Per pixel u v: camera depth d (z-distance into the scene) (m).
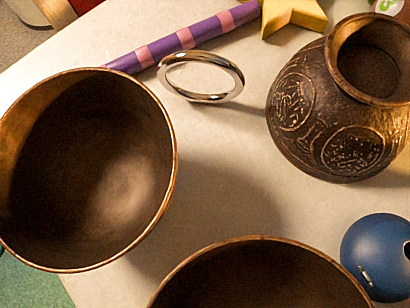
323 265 0.145
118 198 0.214
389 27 0.174
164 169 0.200
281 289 0.185
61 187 0.212
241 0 0.278
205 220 0.229
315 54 0.198
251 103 0.253
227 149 0.243
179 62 0.198
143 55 0.251
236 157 0.241
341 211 0.223
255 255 0.172
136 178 0.217
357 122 0.181
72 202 0.211
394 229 0.177
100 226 0.204
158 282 0.219
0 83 0.279
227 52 0.268
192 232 0.227
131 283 0.220
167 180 0.192
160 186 0.202
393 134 0.183
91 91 0.193
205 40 0.265
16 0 0.803
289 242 0.140
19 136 0.185
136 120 0.208
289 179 0.233
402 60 0.176
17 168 0.187
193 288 0.175
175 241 0.226
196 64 0.267
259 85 0.257
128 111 0.204
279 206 0.228
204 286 0.181
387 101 0.156
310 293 0.174
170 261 0.222
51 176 0.209
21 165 0.190
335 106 0.184
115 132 0.219
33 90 0.176
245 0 0.274
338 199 0.226
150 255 0.224
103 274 0.223
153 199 0.203
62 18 0.308
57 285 0.701
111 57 0.276
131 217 0.205
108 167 0.221
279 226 0.224
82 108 0.204
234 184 0.235
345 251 0.187
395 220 0.183
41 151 0.203
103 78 0.181
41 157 0.203
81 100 0.199
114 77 0.177
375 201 0.223
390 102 0.156
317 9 0.249
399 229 0.177
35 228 0.180
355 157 0.194
